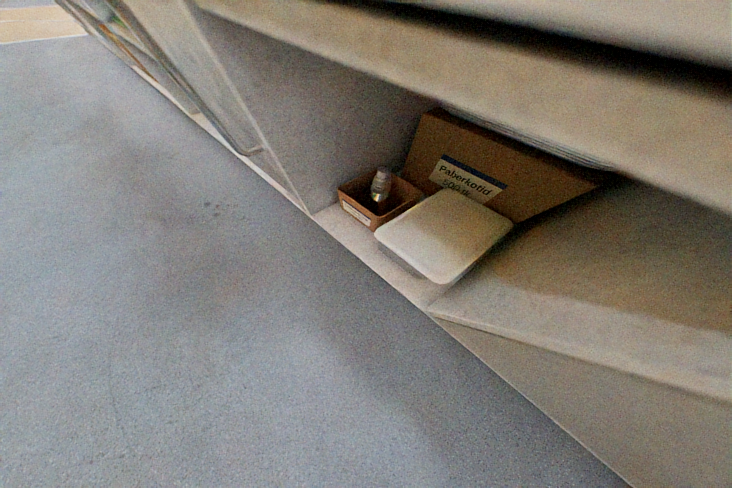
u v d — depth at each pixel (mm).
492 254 402
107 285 478
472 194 409
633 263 136
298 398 373
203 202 629
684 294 97
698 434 92
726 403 71
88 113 895
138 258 519
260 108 208
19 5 1916
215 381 384
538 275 206
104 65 1192
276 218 602
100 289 473
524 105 53
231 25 148
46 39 1413
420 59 63
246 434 345
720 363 69
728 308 81
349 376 394
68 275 489
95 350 406
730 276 91
